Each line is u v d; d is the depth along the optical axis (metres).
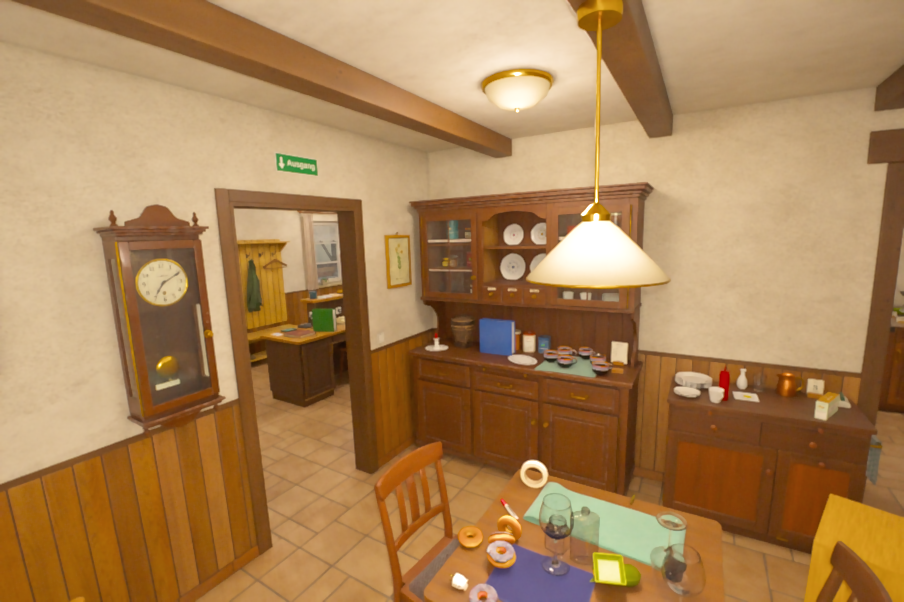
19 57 1.417
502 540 1.358
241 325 2.201
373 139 3.008
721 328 2.637
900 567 1.341
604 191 2.525
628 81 1.647
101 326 1.683
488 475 3.132
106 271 1.684
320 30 1.427
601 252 1.079
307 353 4.448
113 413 1.735
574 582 1.250
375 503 2.834
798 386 2.463
